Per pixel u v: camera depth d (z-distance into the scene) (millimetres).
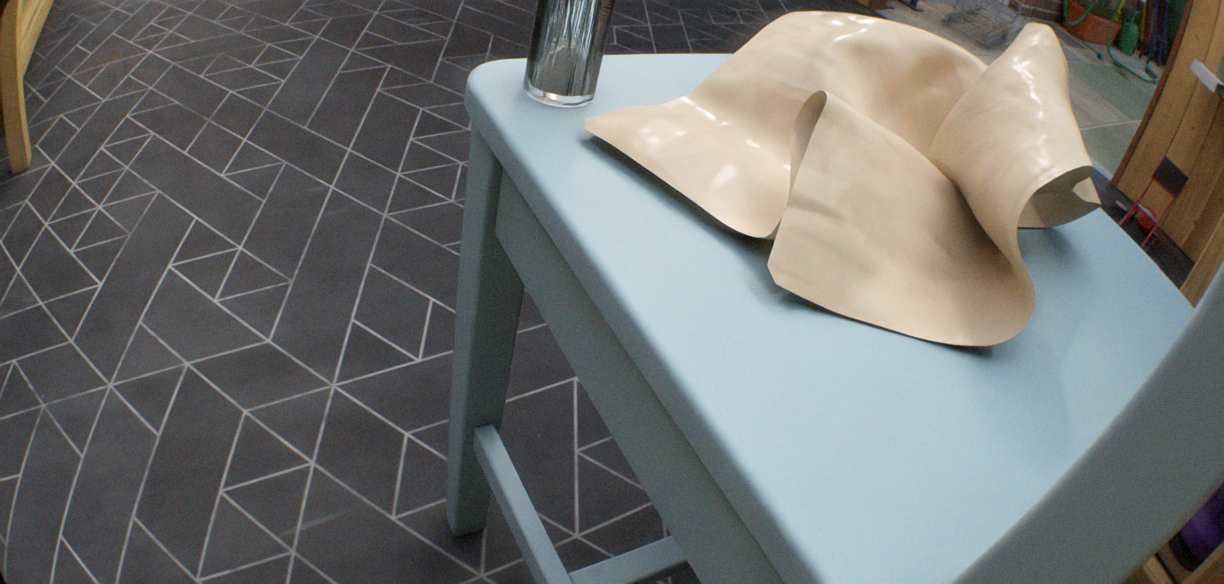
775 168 374
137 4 1441
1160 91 1558
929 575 215
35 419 633
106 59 1224
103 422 669
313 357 813
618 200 331
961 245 350
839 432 254
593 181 338
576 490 761
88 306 776
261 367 784
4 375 653
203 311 822
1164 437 110
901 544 222
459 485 625
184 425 701
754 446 242
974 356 302
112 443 655
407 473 732
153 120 1092
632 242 310
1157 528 111
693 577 710
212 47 1312
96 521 582
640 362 280
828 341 289
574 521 733
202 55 1282
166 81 1191
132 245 871
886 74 403
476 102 381
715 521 276
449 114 1261
